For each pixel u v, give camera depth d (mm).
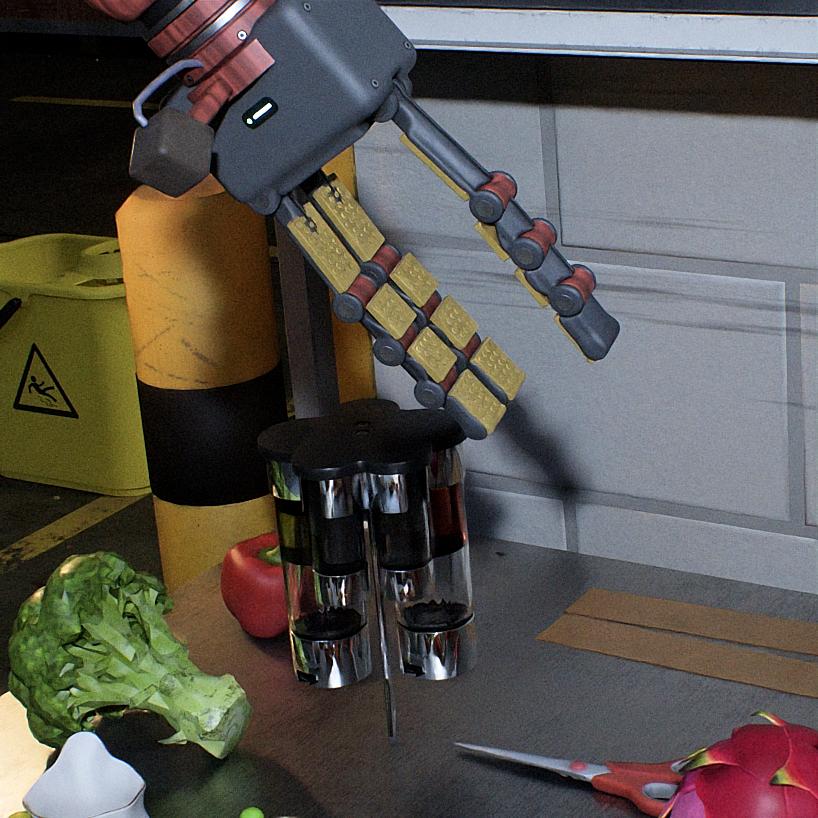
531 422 1841
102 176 6852
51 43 9277
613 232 1737
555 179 1752
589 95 1708
